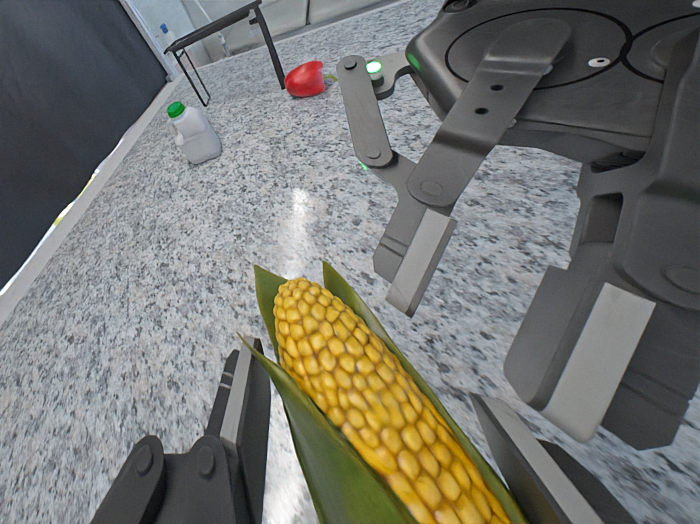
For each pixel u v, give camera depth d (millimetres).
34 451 258
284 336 79
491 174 230
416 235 69
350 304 86
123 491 52
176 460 59
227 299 271
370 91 91
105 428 240
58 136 684
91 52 787
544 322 54
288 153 388
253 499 55
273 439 180
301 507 154
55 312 395
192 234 367
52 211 648
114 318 329
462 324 174
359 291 217
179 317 284
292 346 74
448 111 76
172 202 449
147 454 57
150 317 303
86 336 331
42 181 619
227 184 408
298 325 76
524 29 63
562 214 188
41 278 486
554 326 51
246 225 329
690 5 51
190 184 461
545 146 66
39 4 664
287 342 76
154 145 678
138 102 942
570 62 59
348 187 294
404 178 78
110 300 355
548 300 56
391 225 76
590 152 58
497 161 236
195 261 329
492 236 199
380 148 82
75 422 259
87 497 210
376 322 78
